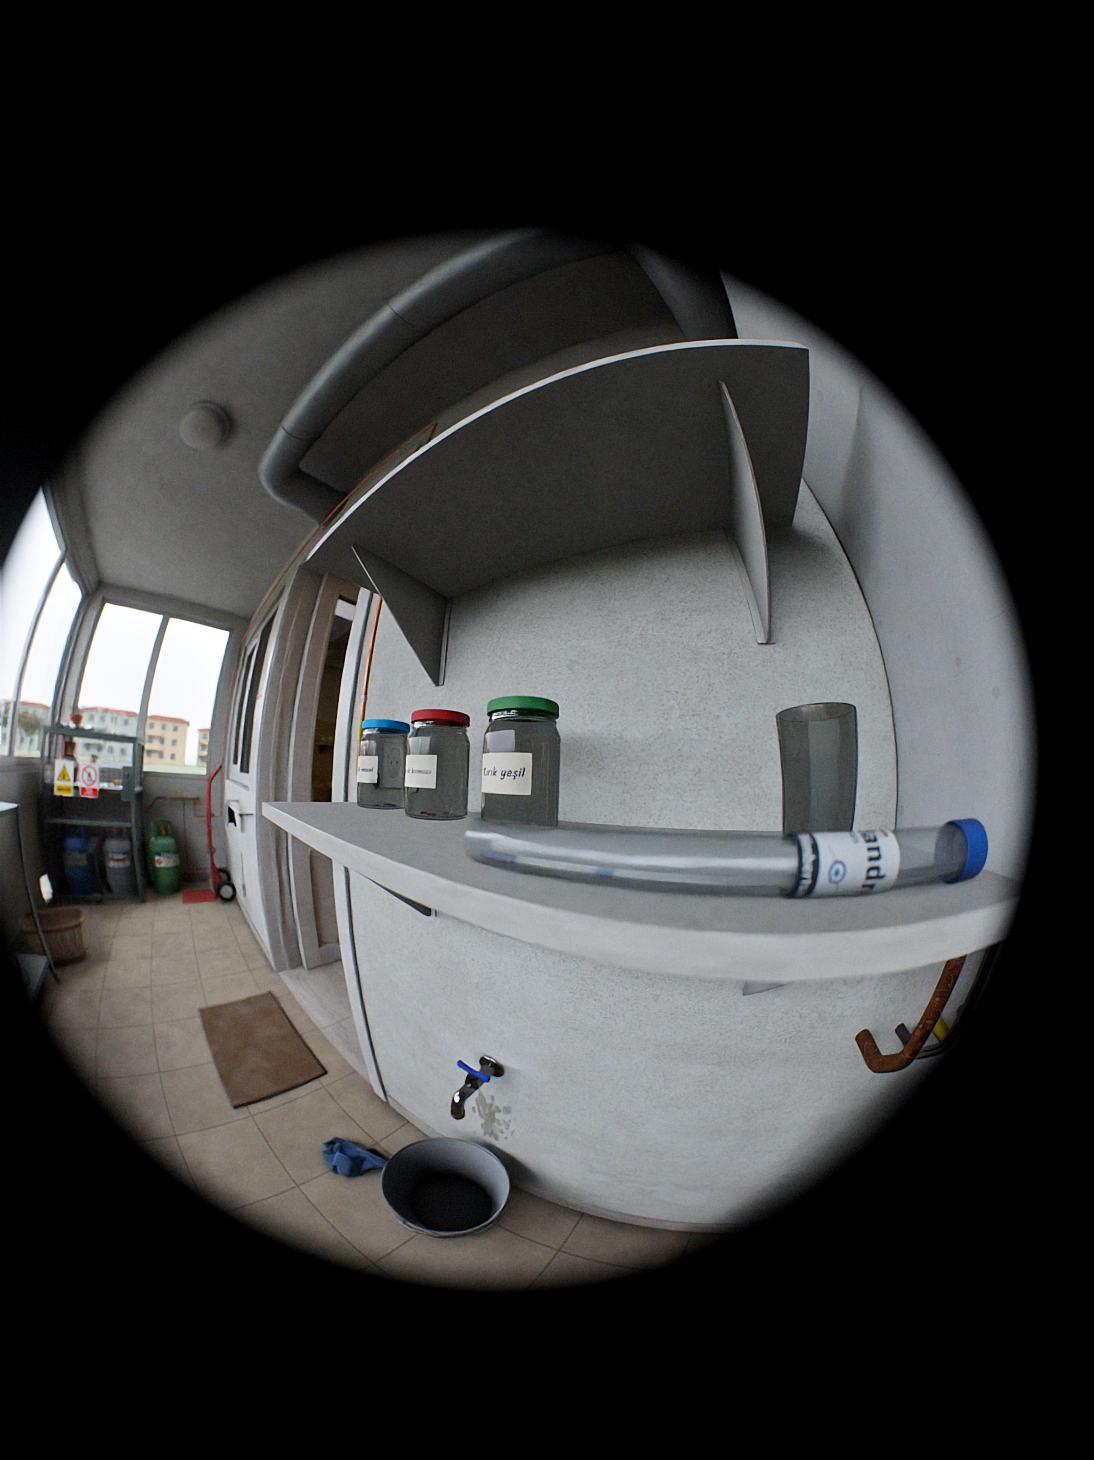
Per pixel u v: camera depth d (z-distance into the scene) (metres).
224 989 0.794
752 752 0.241
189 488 0.635
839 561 0.164
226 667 2.102
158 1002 0.471
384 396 0.592
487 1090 0.364
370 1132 0.397
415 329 0.254
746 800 0.241
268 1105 0.349
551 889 0.120
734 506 0.196
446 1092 0.418
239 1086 0.358
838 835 0.067
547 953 0.343
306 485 0.853
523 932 0.105
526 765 0.247
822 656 0.194
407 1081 0.492
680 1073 0.213
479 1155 0.306
